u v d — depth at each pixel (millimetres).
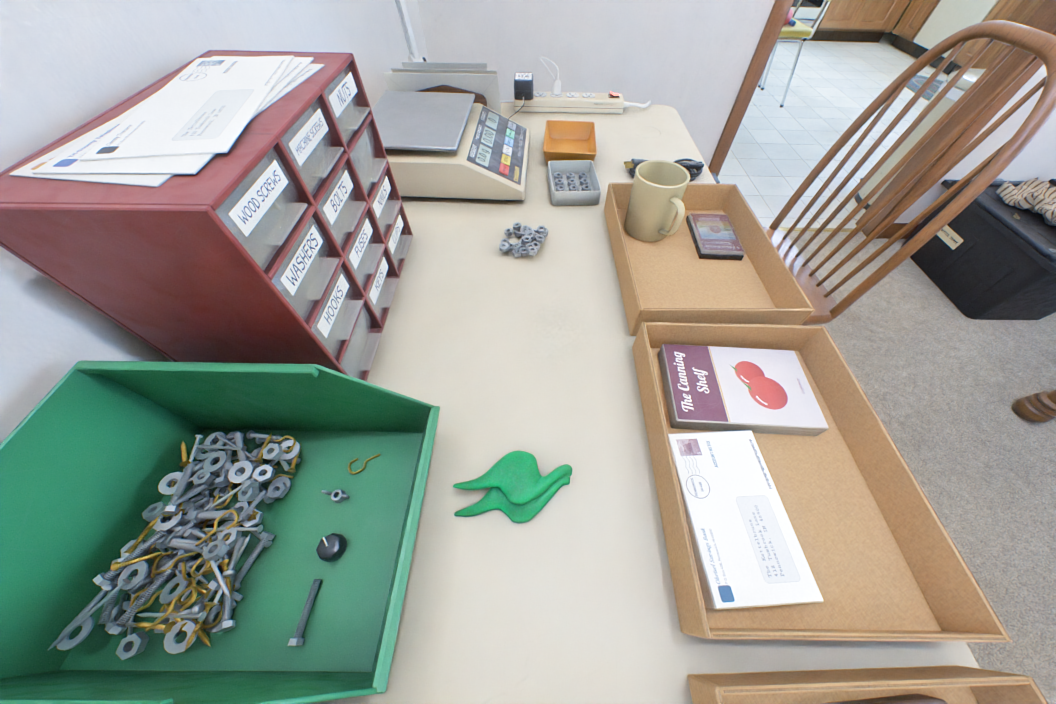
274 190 274
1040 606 926
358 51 757
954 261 1556
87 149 247
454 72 744
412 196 630
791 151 2392
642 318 437
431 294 504
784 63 3474
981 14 3053
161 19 362
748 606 276
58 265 246
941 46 696
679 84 1302
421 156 583
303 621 278
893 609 296
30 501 247
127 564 274
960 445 1184
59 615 263
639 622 291
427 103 664
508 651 279
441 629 286
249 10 471
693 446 351
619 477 359
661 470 339
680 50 1221
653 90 1317
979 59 1760
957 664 280
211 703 183
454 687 266
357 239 403
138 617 283
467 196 626
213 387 302
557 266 545
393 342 453
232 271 253
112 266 247
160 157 242
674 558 303
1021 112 1378
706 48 1217
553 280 526
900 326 1490
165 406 332
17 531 241
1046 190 1415
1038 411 1198
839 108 2843
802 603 278
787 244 1054
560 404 406
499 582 305
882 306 1557
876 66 3479
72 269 249
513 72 1271
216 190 225
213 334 311
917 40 3567
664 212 530
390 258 490
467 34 1186
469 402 406
